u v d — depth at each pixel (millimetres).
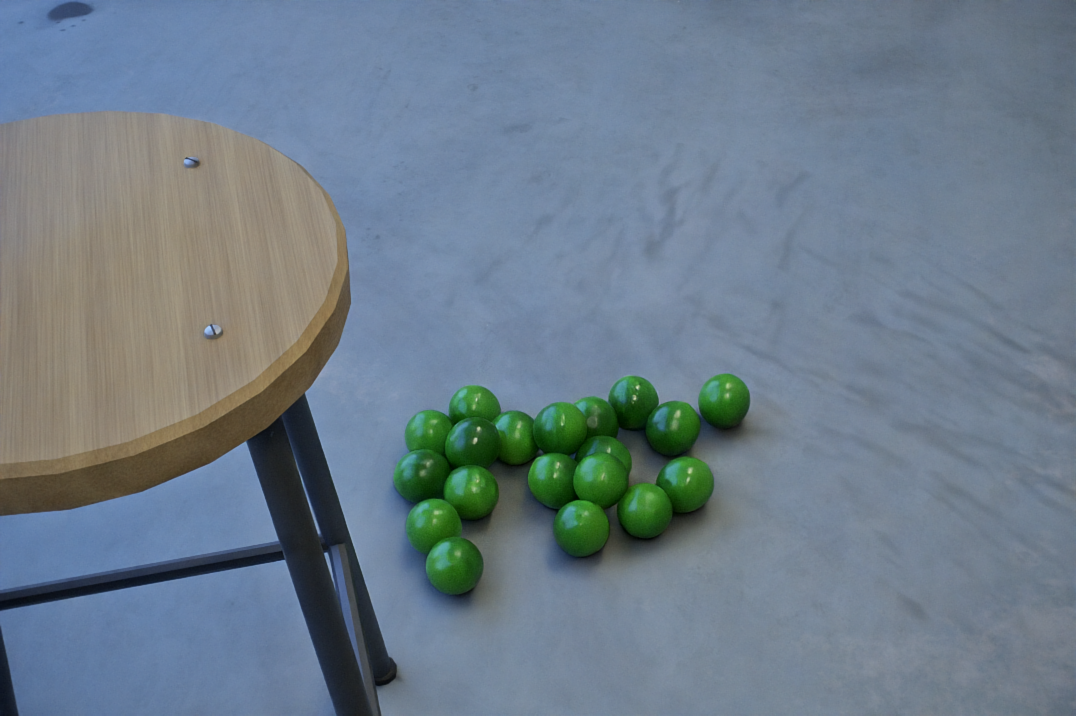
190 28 2291
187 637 1427
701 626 1436
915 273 1842
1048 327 1766
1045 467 1595
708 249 1878
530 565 1493
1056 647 1418
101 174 893
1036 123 2093
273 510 835
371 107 2124
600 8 2338
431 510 1470
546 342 1746
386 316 1781
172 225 855
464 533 1525
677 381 1696
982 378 1699
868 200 1956
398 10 2333
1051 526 1532
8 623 1439
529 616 1445
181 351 774
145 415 738
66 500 728
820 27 2293
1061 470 1591
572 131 2078
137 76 2186
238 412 753
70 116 940
